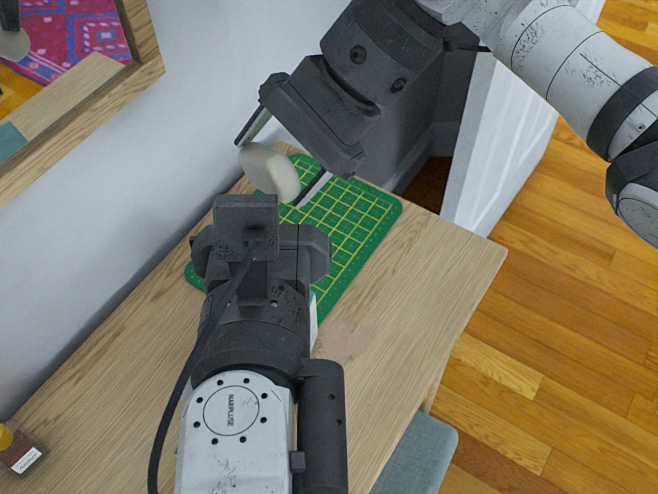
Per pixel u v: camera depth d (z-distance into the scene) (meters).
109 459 0.754
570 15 0.465
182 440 0.365
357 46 0.519
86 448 0.762
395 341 0.845
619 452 1.499
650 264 1.812
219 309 0.352
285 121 0.580
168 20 0.737
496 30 0.531
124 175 0.795
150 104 0.777
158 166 0.848
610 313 1.718
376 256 0.925
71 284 0.803
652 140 0.451
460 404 1.569
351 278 0.899
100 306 0.879
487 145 1.215
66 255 0.770
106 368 0.823
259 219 0.408
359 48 0.516
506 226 1.892
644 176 0.423
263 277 0.438
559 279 1.782
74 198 0.736
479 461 1.487
